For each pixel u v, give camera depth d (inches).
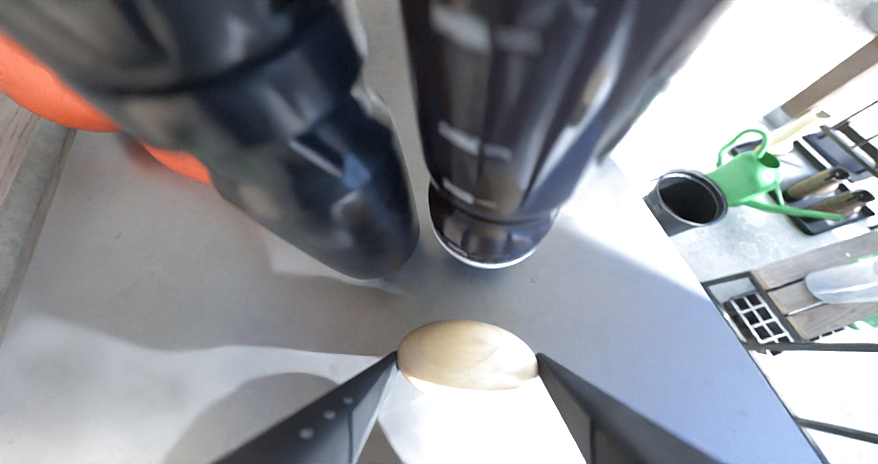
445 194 4.01
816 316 29.75
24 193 10.38
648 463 2.64
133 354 7.07
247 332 7.23
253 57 2.02
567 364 6.75
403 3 2.05
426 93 2.54
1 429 6.46
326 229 3.95
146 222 8.66
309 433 3.12
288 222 3.61
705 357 6.74
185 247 8.28
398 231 5.43
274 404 6.54
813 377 36.19
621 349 6.86
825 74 45.64
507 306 7.35
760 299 38.51
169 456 6.18
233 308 7.50
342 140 3.26
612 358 6.78
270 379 6.77
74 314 7.53
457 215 4.70
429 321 7.24
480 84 2.01
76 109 8.22
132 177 9.39
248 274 7.88
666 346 6.86
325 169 3.21
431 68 2.22
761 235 44.48
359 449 3.91
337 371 6.80
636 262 7.77
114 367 6.96
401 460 6.05
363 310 7.39
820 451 31.00
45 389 6.79
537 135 2.27
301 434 3.10
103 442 6.31
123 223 8.66
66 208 8.94
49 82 7.64
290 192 3.32
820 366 36.69
